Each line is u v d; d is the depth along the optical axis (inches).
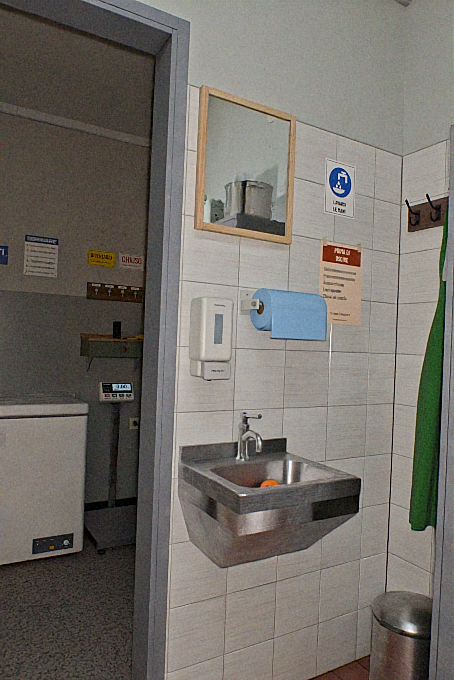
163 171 56.78
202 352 55.05
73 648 73.35
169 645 57.43
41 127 123.95
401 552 73.86
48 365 125.85
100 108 131.53
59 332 127.12
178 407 57.58
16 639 74.83
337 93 69.44
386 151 74.79
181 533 58.01
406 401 74.23
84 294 130.25
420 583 70.68
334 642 70.84
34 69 122.79
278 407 64.97
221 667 61.13
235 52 60.76
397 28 75.63
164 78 57.69
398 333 76.04
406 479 73.65
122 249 135.34
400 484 74.58
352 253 71.24
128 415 136.96
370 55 72.69
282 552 55.50
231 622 61.77
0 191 119.39
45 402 102.12
